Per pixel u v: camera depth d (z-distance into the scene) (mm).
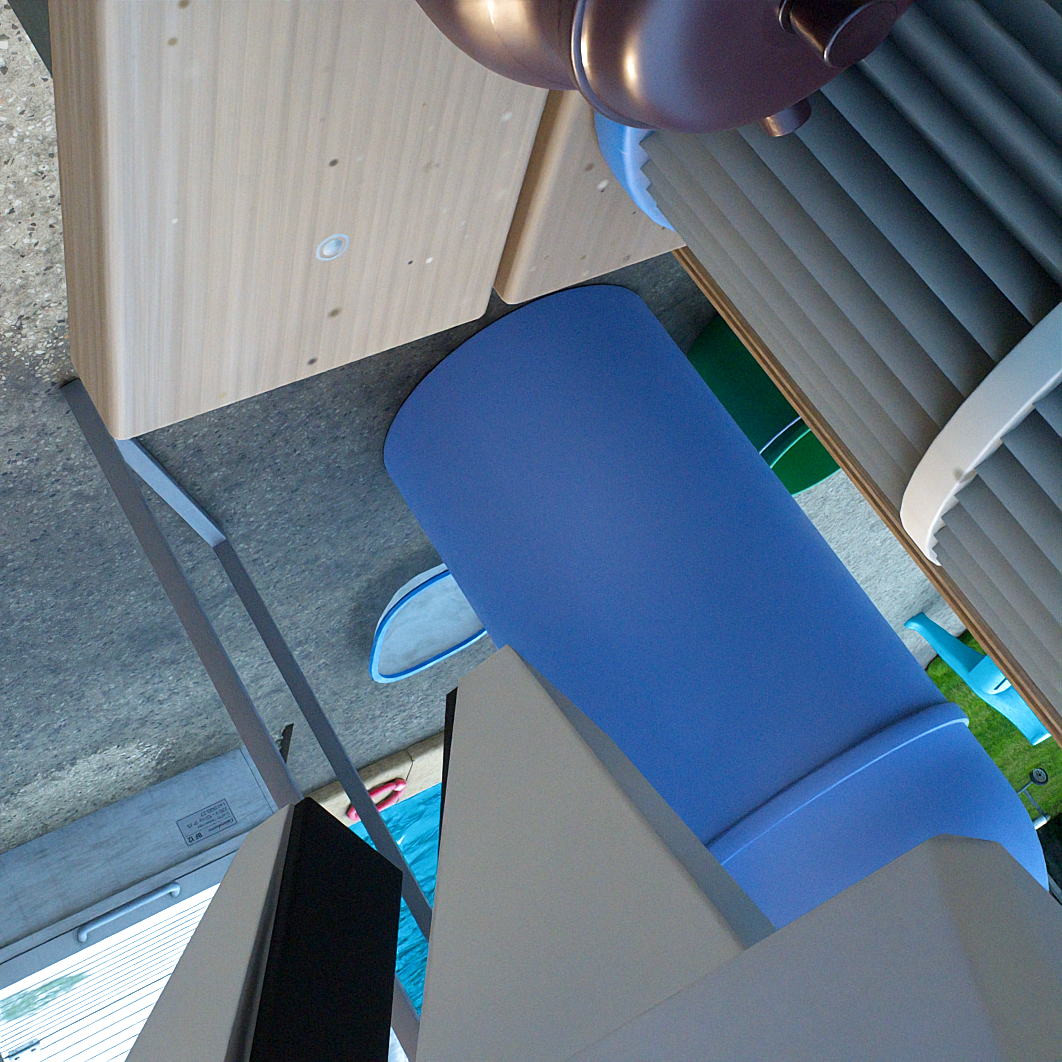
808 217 268
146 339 291
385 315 329
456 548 2067
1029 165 235
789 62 201
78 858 2688
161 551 1567
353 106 268
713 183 282
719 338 2409
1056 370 227
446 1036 90
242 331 305
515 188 316
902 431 258
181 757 2711
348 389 1995
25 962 2565
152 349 294
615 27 184
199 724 2634
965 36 245
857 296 260
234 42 241
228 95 250
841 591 1916
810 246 265
